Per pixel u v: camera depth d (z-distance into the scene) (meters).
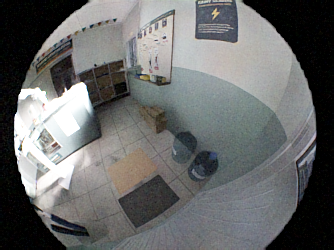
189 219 0.349
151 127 1.455
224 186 0.384
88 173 0.840
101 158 1.043
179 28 0.389
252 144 0.408
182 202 0.738
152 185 0.866
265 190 0.091
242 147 0.525
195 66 0.568
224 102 0.535
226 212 0.180
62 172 0.604
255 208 0.078
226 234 0.078
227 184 0.370
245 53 0.205
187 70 0.654
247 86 0.327
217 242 0.069
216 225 0.150
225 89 0.477
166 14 0.291
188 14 0.215
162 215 0.634
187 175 0.964
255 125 0.378
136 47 1.047
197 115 0.833
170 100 1.083
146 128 1.505
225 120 0.593
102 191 0.725
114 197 0.711
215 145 0.785
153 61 0.914
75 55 0.725
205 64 0.490
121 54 1.678
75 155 0.983
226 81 0.439
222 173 0.654
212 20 0.167
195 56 0.507
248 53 0.188
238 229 0.065
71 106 0.654
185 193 0.811
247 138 0.465
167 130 1.485
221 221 0.153
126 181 0.872
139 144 1.266
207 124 0.774
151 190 0.825
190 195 0.791
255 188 0.144
